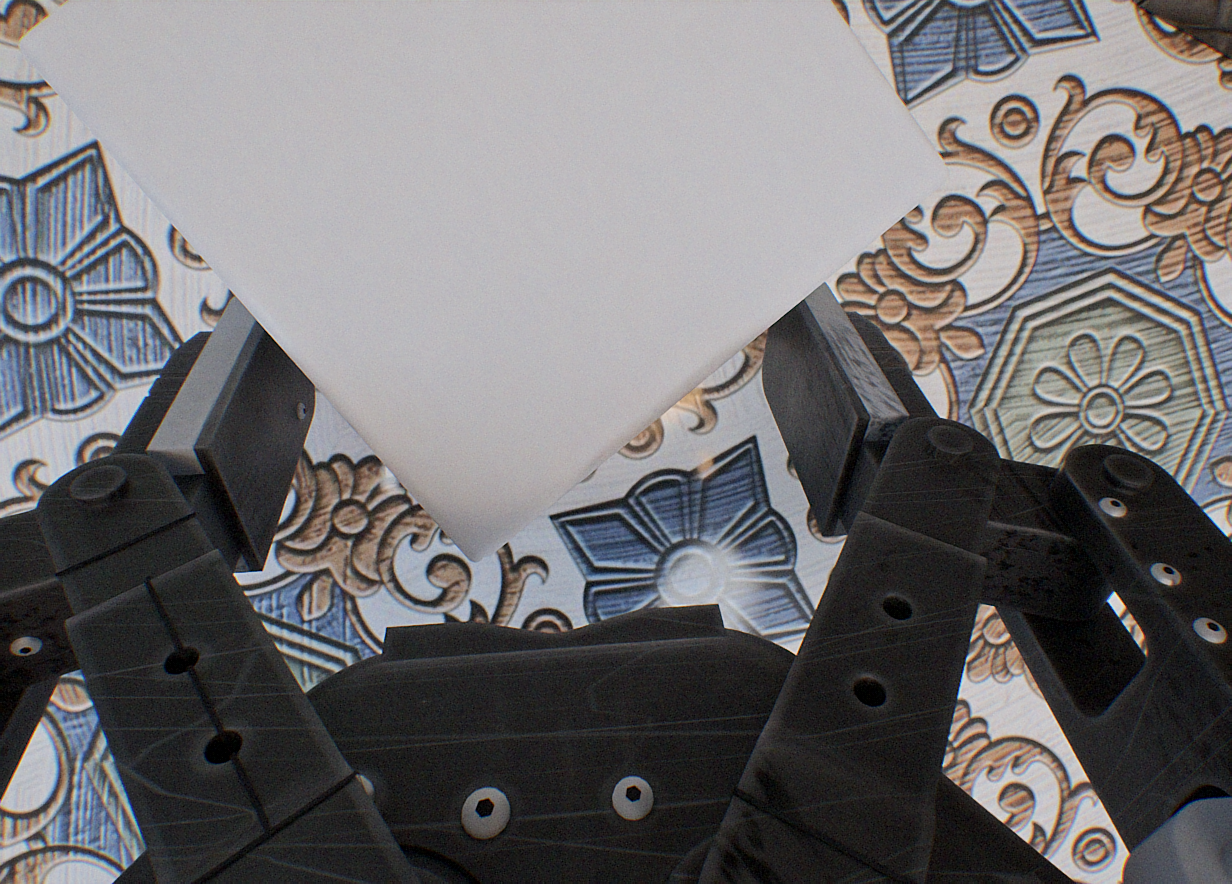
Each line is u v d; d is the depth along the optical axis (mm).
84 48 95
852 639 61
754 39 103
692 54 102
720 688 64
